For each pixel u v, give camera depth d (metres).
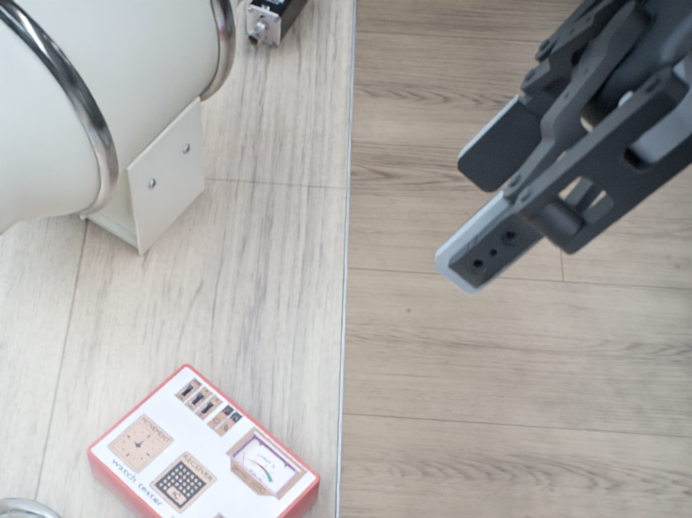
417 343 1.352
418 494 1.246
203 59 0.541
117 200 0.598
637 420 1.307
